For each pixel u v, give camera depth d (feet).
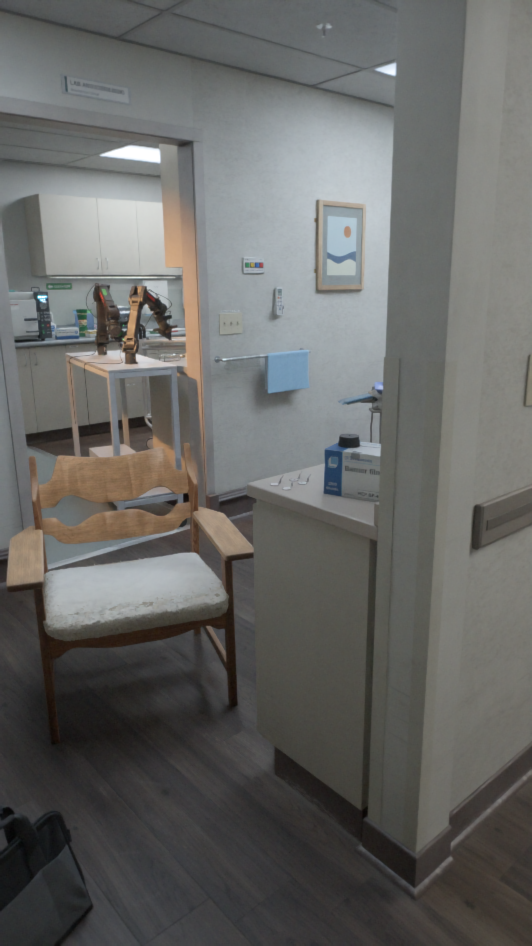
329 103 12.814
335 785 5.655
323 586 5.289
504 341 4.563
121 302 22.627
